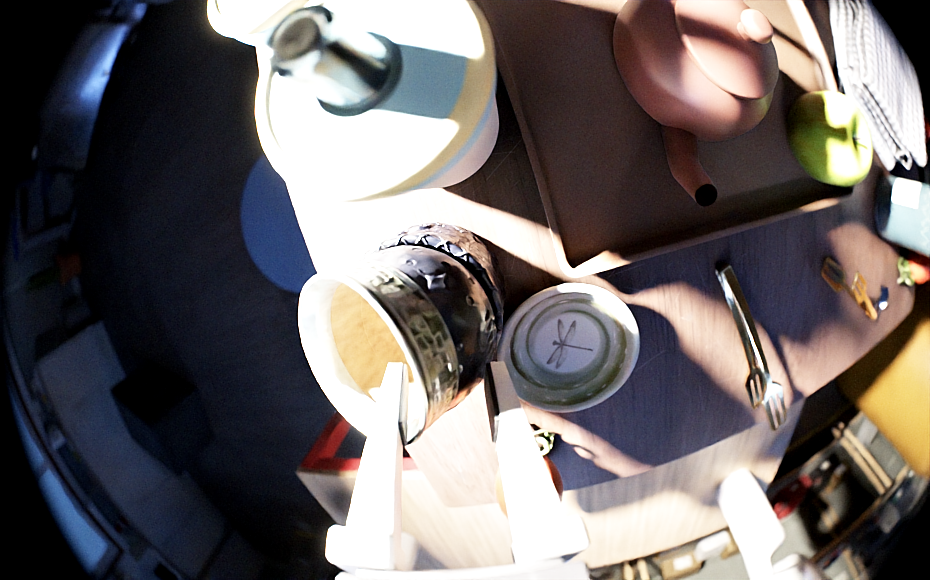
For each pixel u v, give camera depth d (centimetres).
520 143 18.8
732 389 23.6
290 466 141.6
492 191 19.9
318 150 8.1
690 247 20.0
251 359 118.3
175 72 75.1
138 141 86.0
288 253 53.3
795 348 21.8
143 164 90.3
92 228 105.0
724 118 11.3
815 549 84.4
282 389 121.8
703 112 11.5
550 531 7.8
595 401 21.8
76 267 111.1
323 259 22.1
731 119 11.2
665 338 22.3
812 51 11.6
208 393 131.3
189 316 115.2
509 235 20.7
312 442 131.4
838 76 11.8
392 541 7.3
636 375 23.5
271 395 124.0
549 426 25.6
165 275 109.2
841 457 111.0
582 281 21.4
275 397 124.1
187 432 119.0
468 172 15.6
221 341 117.3
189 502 161.6
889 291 18.1
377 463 9.8
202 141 87.5
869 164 9.6
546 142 18.3
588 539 7.6
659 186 18.5
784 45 12.7
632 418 24.9
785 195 17.3
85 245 110.6
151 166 90.8
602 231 19.8
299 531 173.1
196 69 76.0
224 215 97.4
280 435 133.1
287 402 124.1
